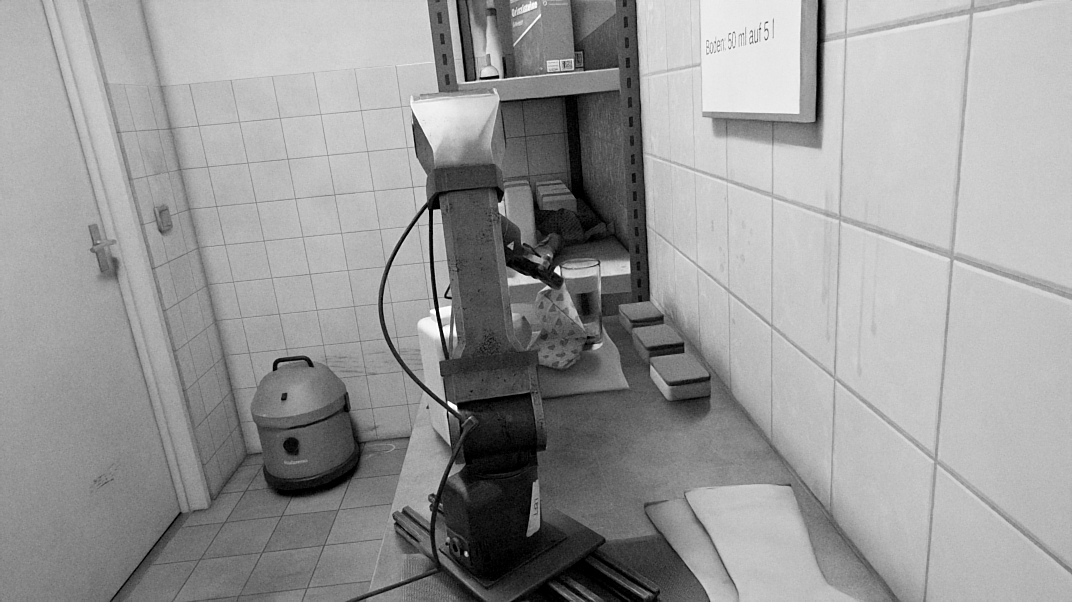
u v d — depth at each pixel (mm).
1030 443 384
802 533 622
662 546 642
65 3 1981
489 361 572
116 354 2150
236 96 2450
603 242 1775
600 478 769
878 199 517
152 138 2328
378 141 2521
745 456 786
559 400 978
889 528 551
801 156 643
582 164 2495
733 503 672
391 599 608
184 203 2508
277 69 2433
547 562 596
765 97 677
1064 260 347
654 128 1253
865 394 568
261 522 2336
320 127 2496
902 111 474
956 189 426
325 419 2427
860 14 515
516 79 1328
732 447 808
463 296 573
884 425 542
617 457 810
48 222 1898
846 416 606
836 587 550
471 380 574
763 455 784
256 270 2626
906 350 500
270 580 2033
